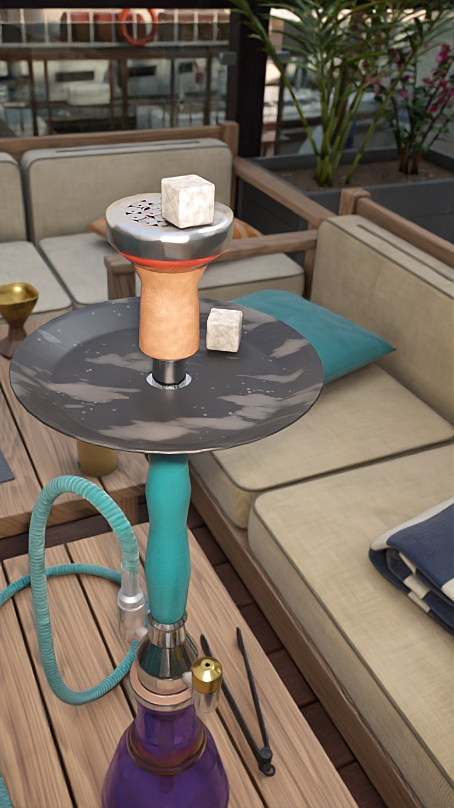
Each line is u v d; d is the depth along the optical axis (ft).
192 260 1.558
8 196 7.882
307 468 4.937
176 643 2.269
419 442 5.243
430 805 3.345
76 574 3.941
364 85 8.091
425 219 9.149
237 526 4.930
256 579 4.727
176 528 2.030
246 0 8.800
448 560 3.882
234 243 6.690
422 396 5.839
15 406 5.136
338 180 9.379
